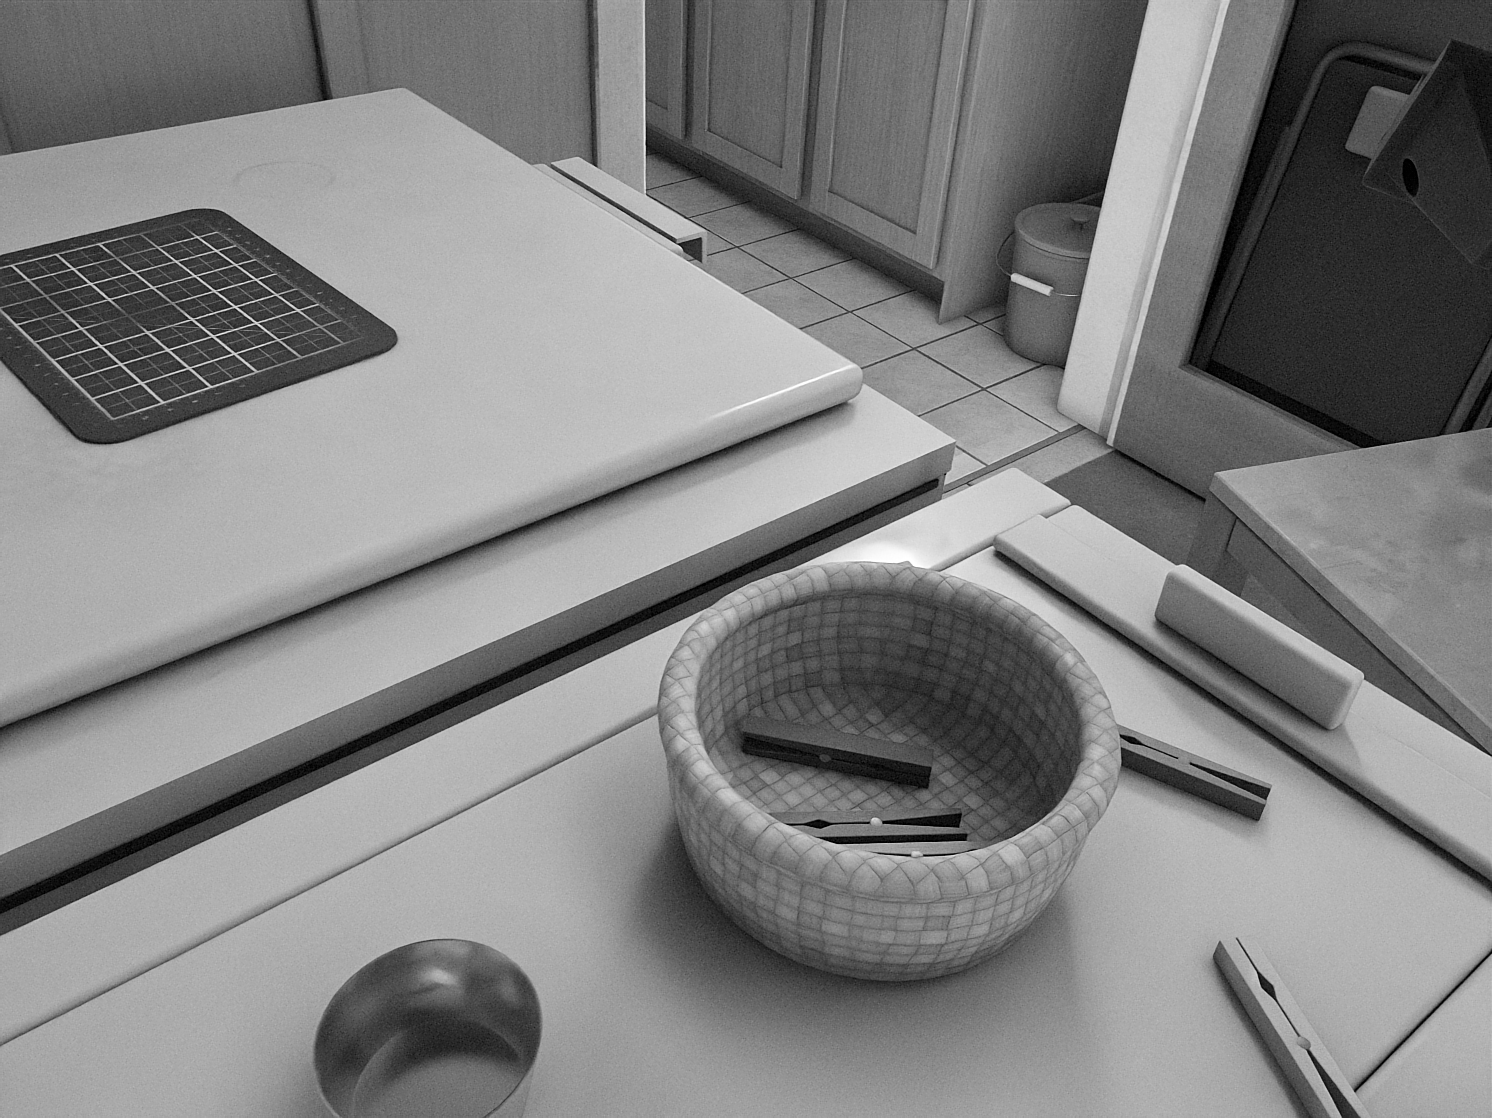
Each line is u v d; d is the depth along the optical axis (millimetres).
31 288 753
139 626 531
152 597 545
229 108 1142
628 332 750
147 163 916
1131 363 2333
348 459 633
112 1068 405
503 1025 414
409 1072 405
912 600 513
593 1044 417
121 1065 406
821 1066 415
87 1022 417
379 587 595
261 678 545
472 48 1254
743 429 690
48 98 1052
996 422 2512
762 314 775
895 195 2778
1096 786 421
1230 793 505
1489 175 305
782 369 723
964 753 518
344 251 818
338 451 638
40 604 539
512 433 658
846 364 730
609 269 815
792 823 472
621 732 529
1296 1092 415
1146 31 2114
